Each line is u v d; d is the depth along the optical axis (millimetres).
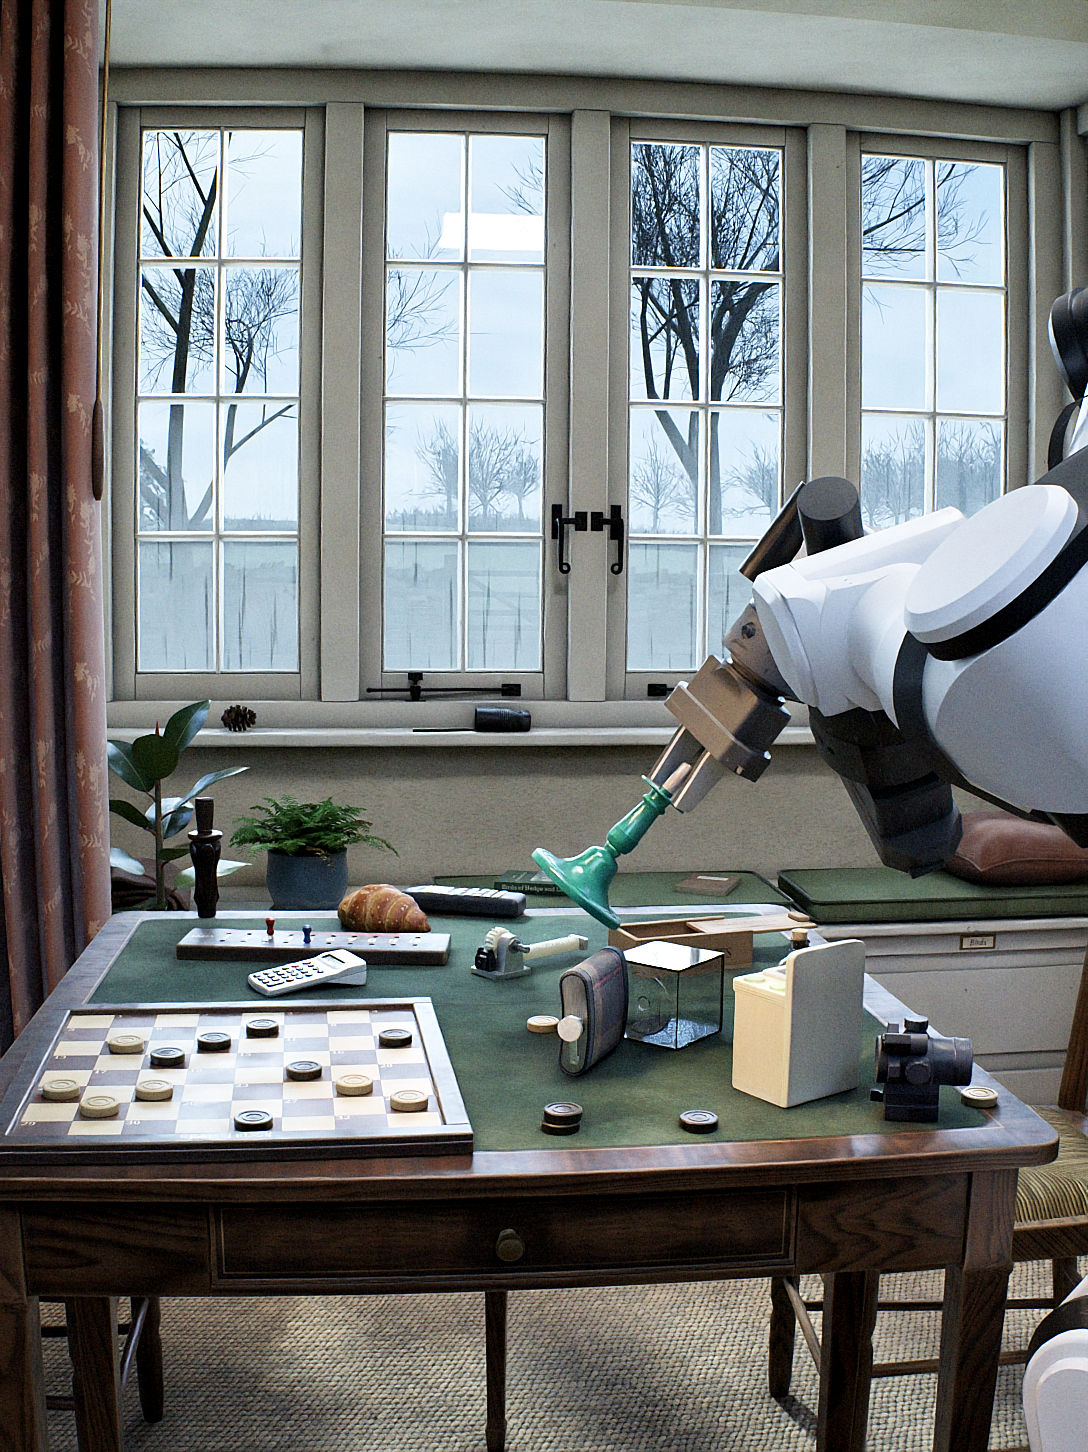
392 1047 1292
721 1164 1059
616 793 3406
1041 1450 949
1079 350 717
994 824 3112
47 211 2237
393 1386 2016
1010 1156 1080
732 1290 2317
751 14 2858
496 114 3306
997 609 508
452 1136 1075
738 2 2795
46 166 2221
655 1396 1995
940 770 591
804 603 724
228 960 1616
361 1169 1045
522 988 1525
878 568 774
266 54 3110
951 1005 3053
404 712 3361
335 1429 1899
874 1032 1371
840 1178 1067
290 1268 1063
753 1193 1094
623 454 3404
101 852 2370
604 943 1718
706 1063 1286
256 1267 1060
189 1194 1018
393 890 1770
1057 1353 946
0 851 2370
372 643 3385
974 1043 3067
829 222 3360
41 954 2429
